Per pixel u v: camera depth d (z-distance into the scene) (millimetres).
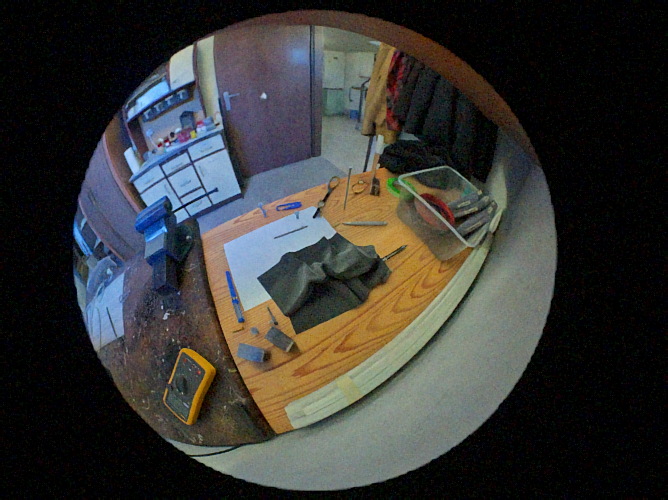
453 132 493
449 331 250
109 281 318
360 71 2646
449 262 406
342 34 1031
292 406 211
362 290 345
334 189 574
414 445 53
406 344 255
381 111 852
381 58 541
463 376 104
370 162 1366
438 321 272
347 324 328
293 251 429
